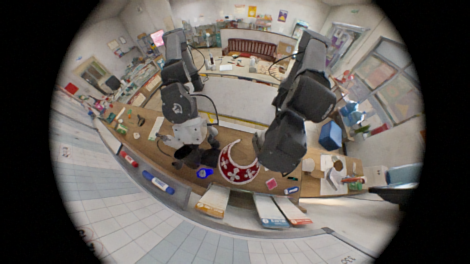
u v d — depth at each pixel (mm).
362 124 973
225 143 441
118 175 108
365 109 904
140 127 470
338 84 1298
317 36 104
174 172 363
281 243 88
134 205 76
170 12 1148
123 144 189
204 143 438
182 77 150
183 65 143
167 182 166
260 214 191
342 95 1441
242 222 173
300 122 109
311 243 74
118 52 1295
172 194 148
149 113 527
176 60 137
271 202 270
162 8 967
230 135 460
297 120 111
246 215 215
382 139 525
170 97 117
